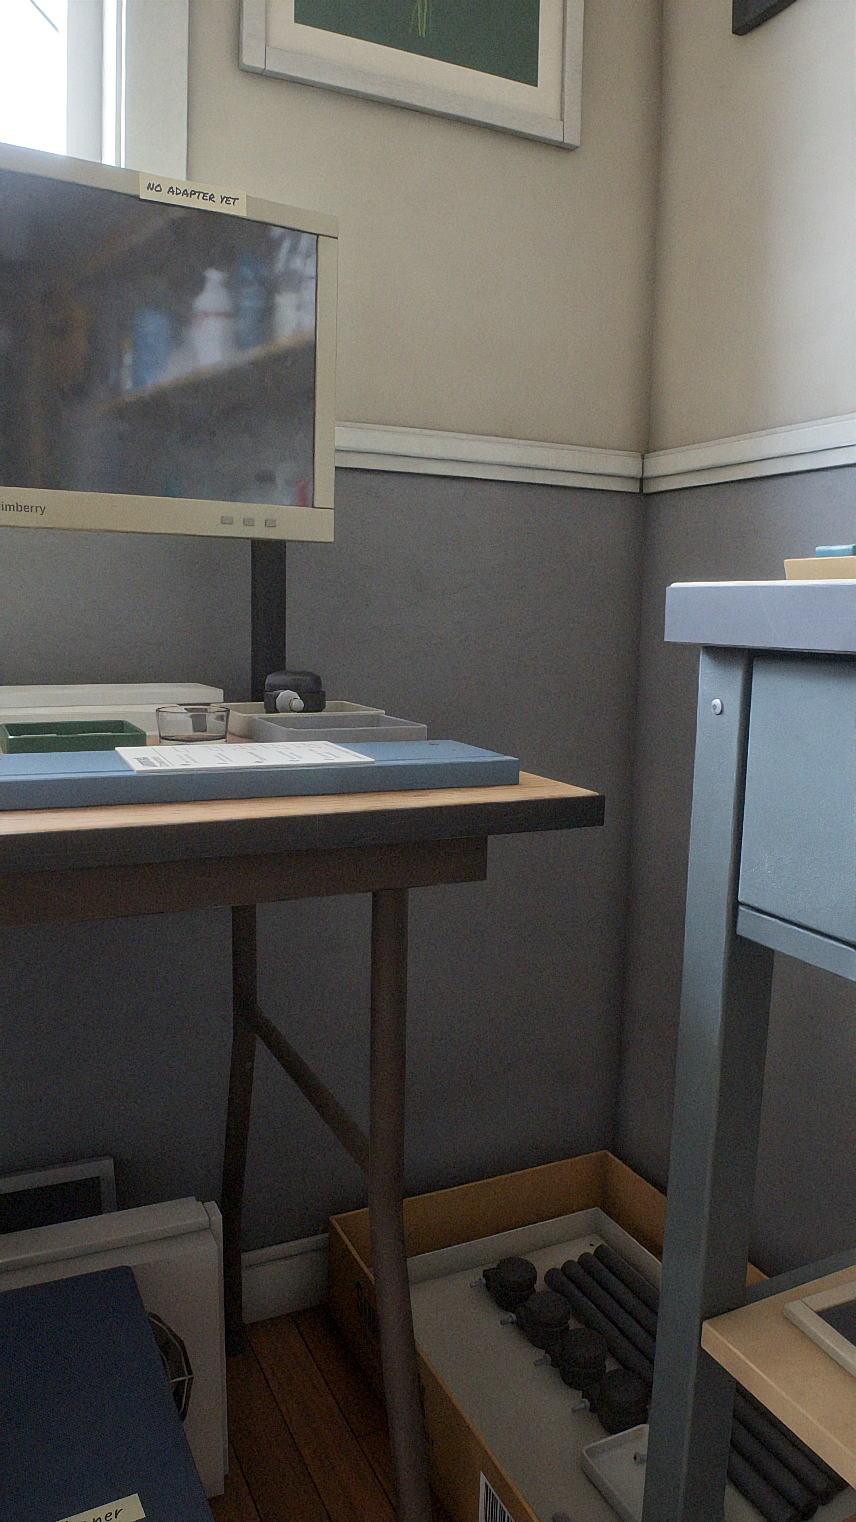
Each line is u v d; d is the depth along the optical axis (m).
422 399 1.167
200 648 1.097
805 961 0.468
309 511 0.914
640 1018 1.372
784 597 0.439
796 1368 0.501
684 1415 0.550
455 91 1.125
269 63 1.028
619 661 1.331
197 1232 0.936
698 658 1.239
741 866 0.498
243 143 1.044
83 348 0.799
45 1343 0.748
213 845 0.514
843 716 0.437
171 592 1.076
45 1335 0.757
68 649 1.039
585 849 1.348
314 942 1.200
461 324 1.175
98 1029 1.104
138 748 0.627
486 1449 0.872
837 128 1.006
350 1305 1.167
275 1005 1.189
